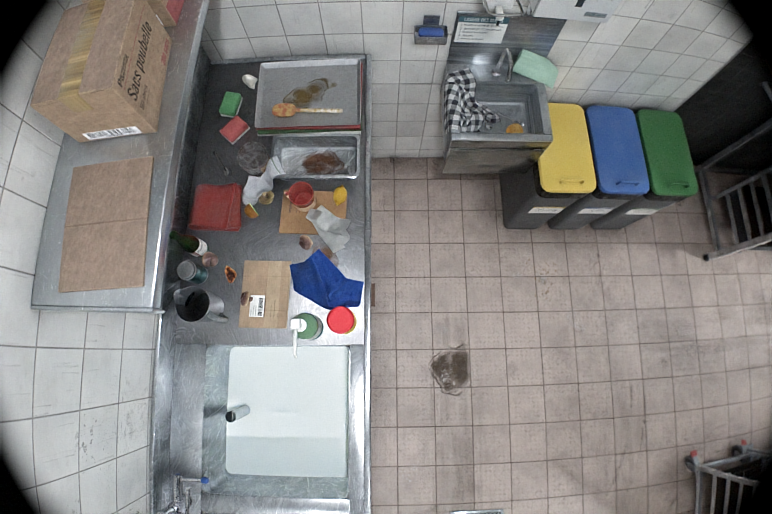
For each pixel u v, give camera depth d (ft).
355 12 4.269
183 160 4.326
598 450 6.652
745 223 6.585
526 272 7.360
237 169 4.589
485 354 7.023
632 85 5.424
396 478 6.549
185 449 3.896
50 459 2.302
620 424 6.751
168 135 2.520
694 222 7.626
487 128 5.345
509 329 7.124
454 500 6.471
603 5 3.592
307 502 3.803
